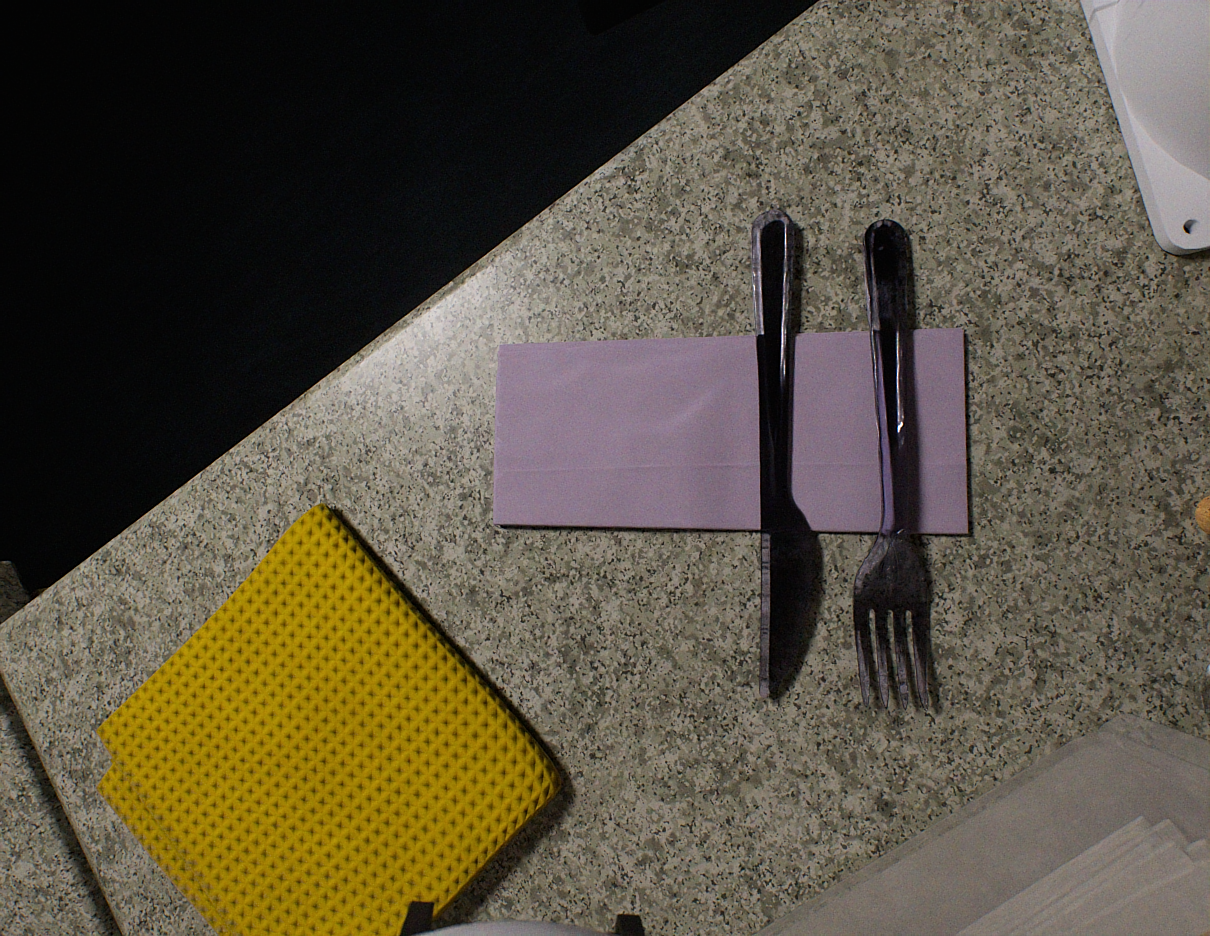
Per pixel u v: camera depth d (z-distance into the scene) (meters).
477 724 0.232
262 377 1.302
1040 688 0.209
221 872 0.248
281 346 1.298
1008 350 0.216
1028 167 0.218
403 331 0.259
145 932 0.266
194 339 1.338
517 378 0.245
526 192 1.215
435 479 0.253
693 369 0.232
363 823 0.238
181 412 1.334
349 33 1.307
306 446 0.265
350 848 0.239
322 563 0.245
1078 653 0.207
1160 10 0.187
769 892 0.221
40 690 0.283
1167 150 0.204
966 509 0.213
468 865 0.228
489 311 0.252
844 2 0.233
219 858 0.248
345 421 0.262
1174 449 0.205
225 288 1.330
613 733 0.234
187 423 1.330
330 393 0.264
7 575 0.327
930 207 0.223
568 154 1.203
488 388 0.251
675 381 0.233
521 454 0.241
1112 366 0.210
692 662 0.230
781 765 0.223
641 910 0.229
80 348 1.392
